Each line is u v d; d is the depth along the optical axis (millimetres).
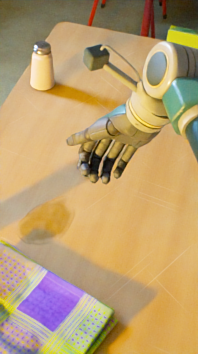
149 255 944
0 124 1175
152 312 862
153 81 650
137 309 864
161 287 898
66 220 989
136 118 704
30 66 1346
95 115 1221
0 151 1112
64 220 988
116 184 1066
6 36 2913
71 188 1049
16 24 3013
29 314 830
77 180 1066
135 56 1414
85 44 1440
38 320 821
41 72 1238
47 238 955
